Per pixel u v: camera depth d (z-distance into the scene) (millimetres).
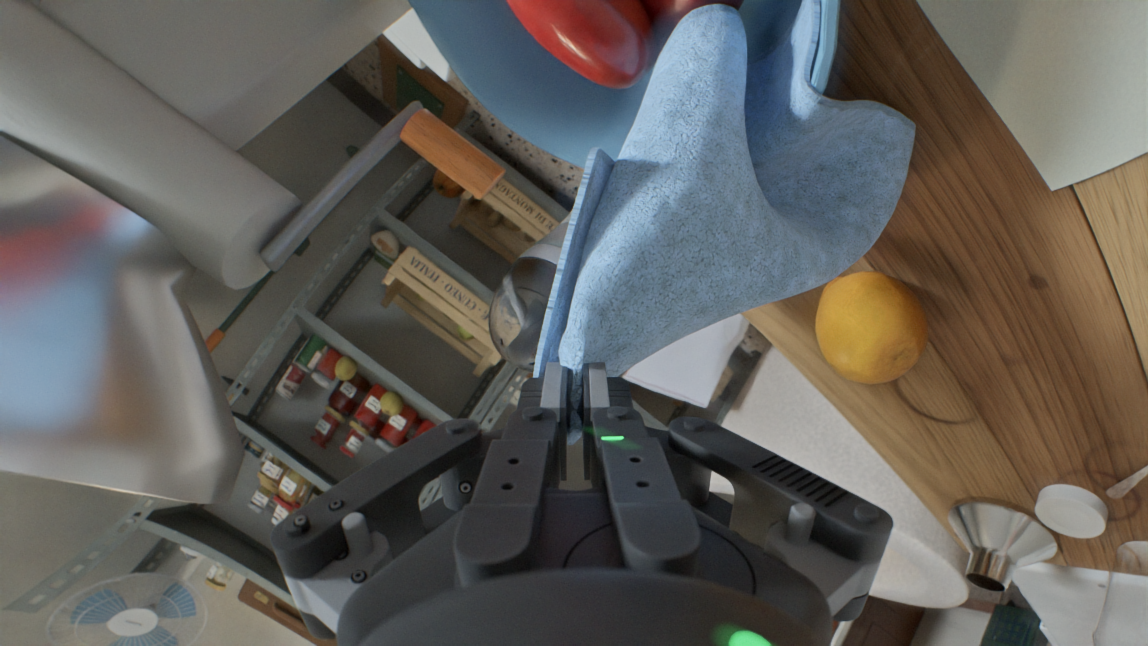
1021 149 199
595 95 249
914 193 261
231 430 213
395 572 83
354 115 1554
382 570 84
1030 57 162
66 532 1252
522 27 217
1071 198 206
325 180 1531
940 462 511
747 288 190
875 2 171
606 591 50
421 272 1509
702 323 195
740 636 51
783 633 56
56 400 140
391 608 76
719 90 160
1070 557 531
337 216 1577
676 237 164
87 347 153
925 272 312
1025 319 298
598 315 162
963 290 308
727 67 162
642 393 2388
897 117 204
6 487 1207
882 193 234
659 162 157
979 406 403
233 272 203
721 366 1652
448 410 1933
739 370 2182
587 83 245
